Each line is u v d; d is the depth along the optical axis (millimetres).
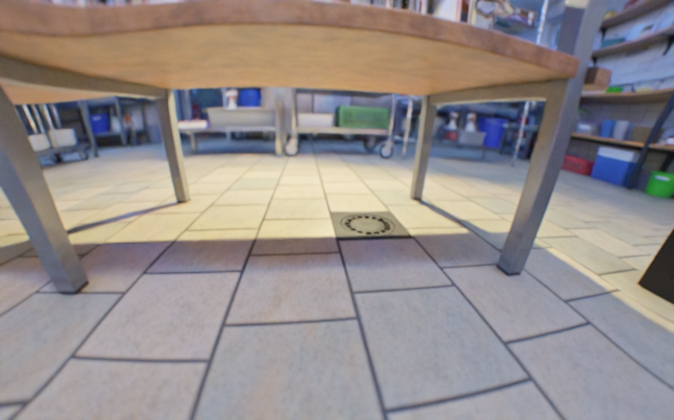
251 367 284
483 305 400
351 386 269
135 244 543
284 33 266
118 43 240
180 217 704
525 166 2302
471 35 262
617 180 1906
